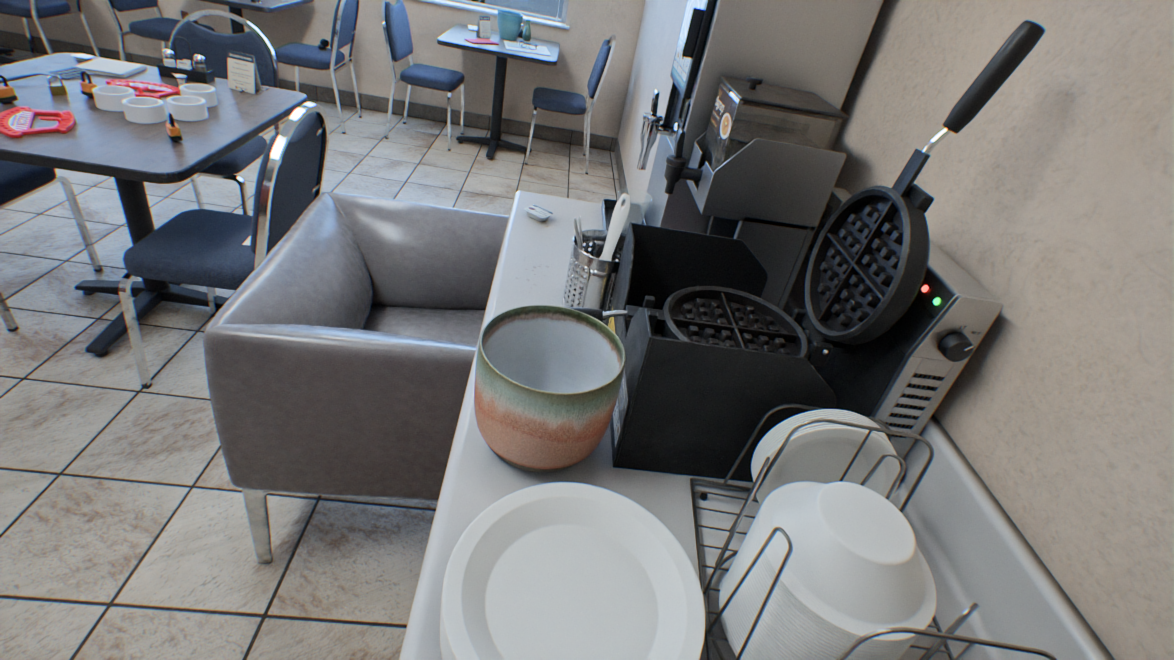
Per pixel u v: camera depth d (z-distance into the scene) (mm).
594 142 4782
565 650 476
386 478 1290
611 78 4522
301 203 1833
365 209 1608
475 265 1641
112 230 2563
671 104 1253
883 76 988
